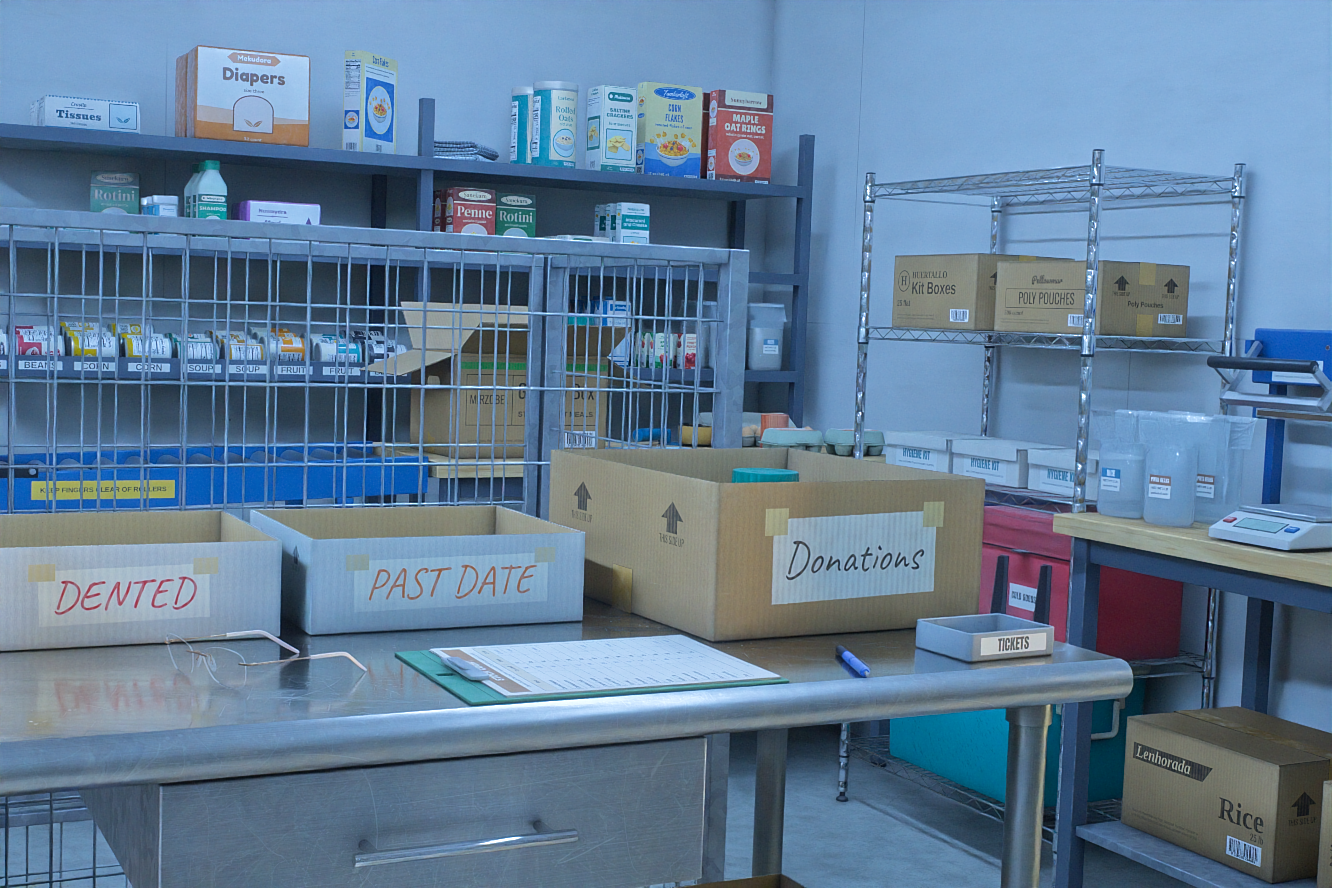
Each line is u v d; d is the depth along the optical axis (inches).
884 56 197.07
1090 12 165.93
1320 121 141.09
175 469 150.75
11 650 65.02
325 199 194.70
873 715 65.57
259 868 56.17
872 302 199.38
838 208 205.77
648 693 61.89
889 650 71.77
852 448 186.45
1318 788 124.11
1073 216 168.20
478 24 201.15
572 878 61.43
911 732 164.88
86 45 181.67
